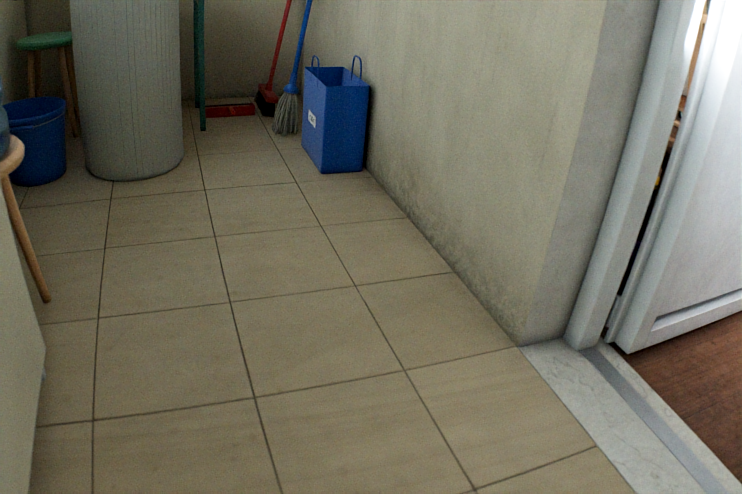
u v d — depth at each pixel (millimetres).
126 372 1094
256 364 1165
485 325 1354
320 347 1233
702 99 978
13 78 2066
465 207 1455
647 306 1196
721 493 907
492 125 1286
